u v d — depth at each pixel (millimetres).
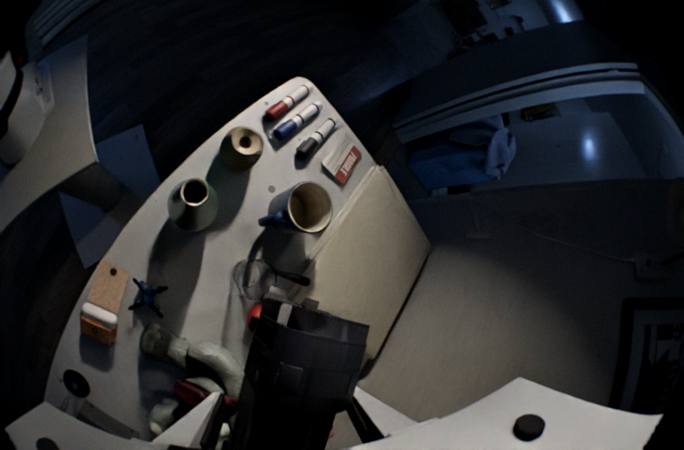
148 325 257
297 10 1185
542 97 812
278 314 70
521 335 342
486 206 622
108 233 690
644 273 147
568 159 1677
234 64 986
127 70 647
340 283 449
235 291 364
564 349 254
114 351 235
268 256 400
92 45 459
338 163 478
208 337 333
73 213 579
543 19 2003
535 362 286
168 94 807
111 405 211
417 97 1654
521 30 2698
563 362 241
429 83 1638
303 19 1221
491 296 450
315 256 416
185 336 310
